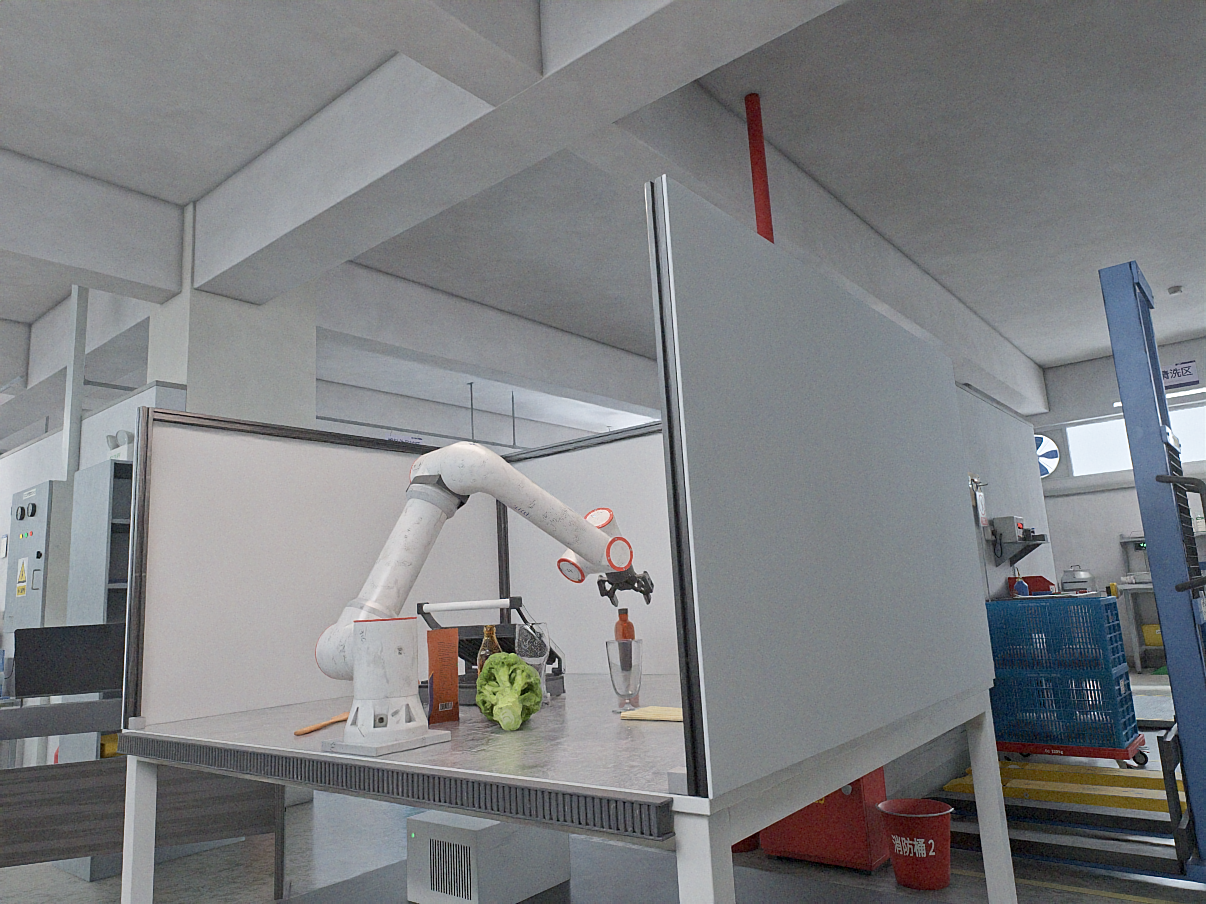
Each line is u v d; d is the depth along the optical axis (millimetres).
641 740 1395
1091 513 8762
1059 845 2756
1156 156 4609
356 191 3497
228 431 2306
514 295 6111
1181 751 2638
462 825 2082
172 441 2182
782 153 4346
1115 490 8645
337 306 5227
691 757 990
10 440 7986
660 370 1079
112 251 4211
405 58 3356
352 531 2571
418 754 1386
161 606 2096
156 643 2073
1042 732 4153
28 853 2630
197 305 4413
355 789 1343
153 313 4665
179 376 4364
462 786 1193
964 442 5130
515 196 4636
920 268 6038
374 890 2253
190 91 3559
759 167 3737
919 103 3966
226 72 3450
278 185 3927
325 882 3089
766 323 1282
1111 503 8655
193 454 2220
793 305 1375
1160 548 2727
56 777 2688
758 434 1202
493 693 1688
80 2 3019
